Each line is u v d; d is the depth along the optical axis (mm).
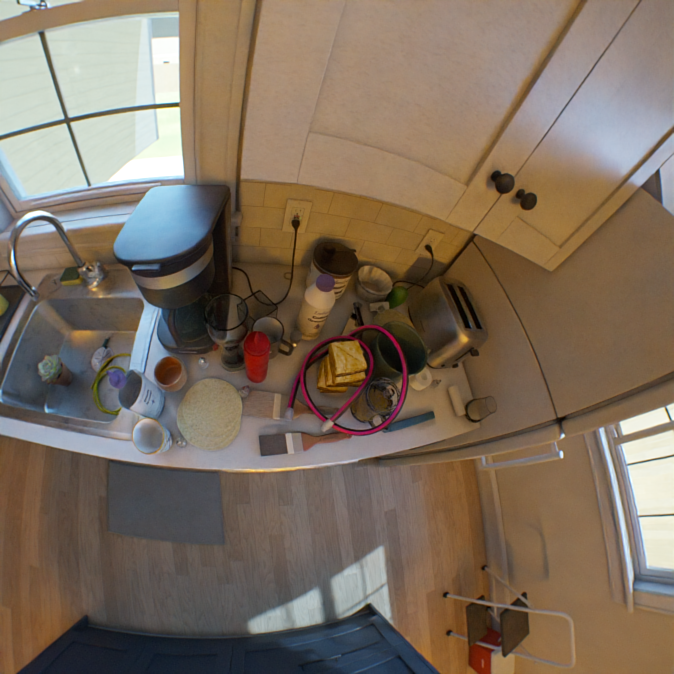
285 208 611
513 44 90
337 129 204
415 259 846
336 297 755
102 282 581
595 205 253
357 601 868
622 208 231
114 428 410
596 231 307
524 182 241
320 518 1144
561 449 875
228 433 493
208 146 405
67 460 820
